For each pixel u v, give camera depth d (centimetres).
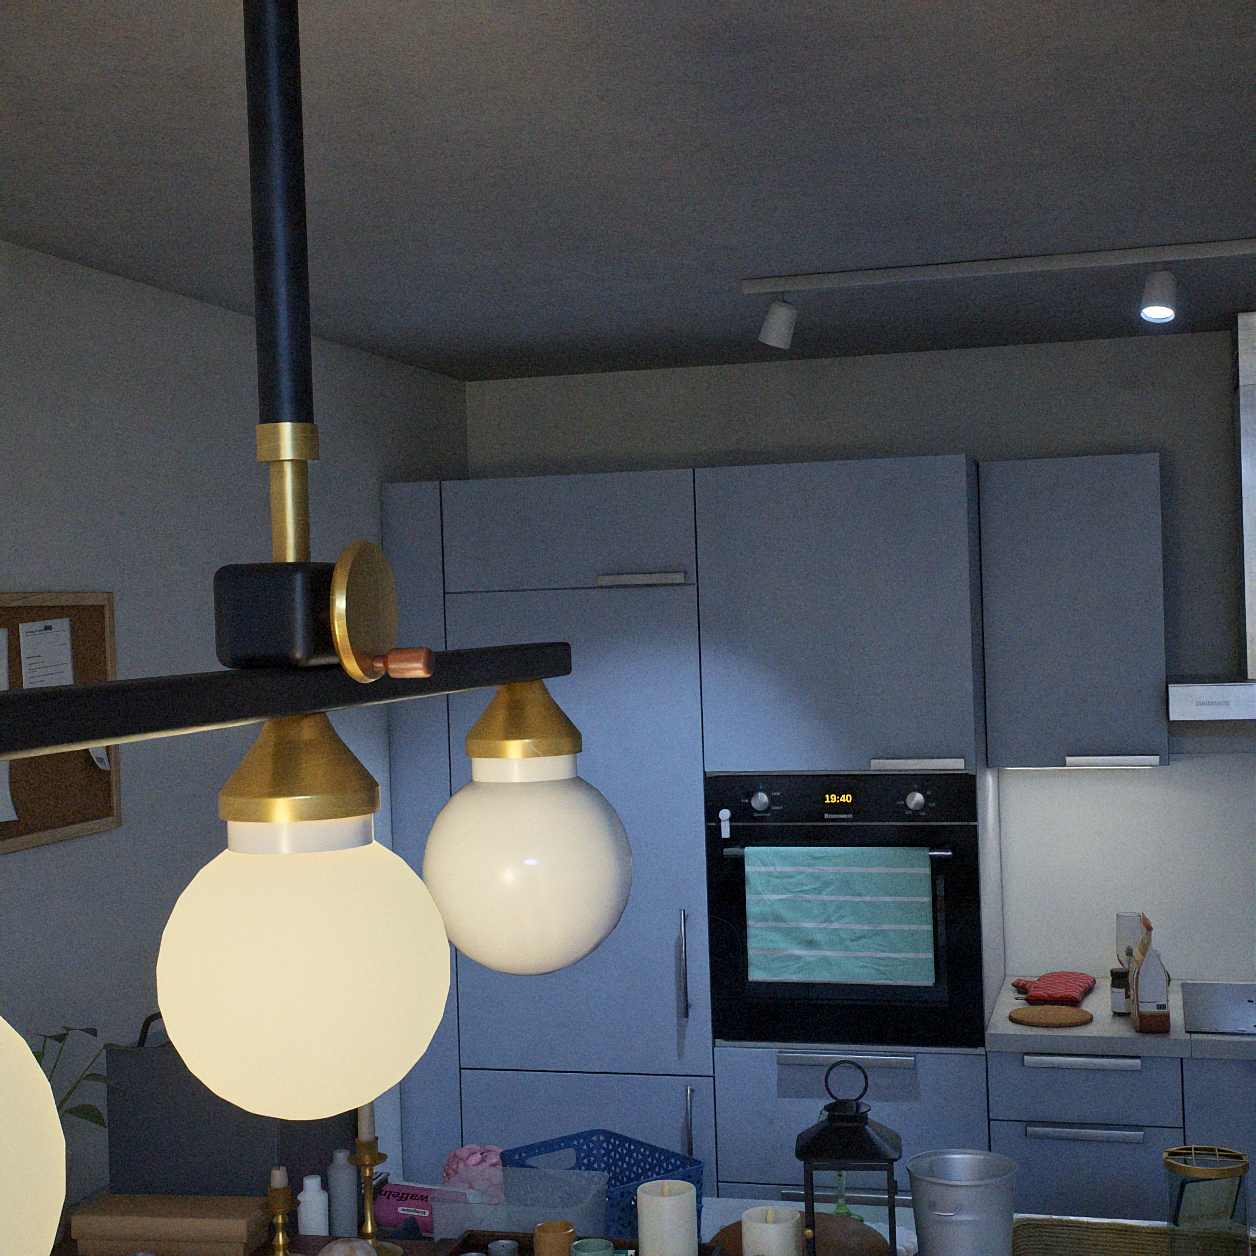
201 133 240.2
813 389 484.4
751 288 360.2
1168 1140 405.5
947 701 415.7
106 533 330.5
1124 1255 260.6
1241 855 459.4
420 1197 289.2
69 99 223.0
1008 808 473.2
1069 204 302.2
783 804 425.4
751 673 426.7
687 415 492.9
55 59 207.2
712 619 428.8
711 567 428.6
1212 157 273.0
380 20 196.8
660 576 428.4
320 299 368.4
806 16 200.2
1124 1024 417.4
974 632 420.4
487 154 255.7
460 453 502.9
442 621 445.4
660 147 254.9
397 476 459.9
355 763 96.0
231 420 377.0
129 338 340.1
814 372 484.2
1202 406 460.3
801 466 422.9
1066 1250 263.1
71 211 283.3
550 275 349.9
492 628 442.2
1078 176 282.1
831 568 421.6
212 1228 249.0
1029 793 471.8
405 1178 450.3
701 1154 431.7
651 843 433.4
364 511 439.8
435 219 296.8
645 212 296.7
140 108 227.7
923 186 284.9
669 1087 433.3
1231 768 459.6
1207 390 459.9
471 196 281.2
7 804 296.9
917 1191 224.5
